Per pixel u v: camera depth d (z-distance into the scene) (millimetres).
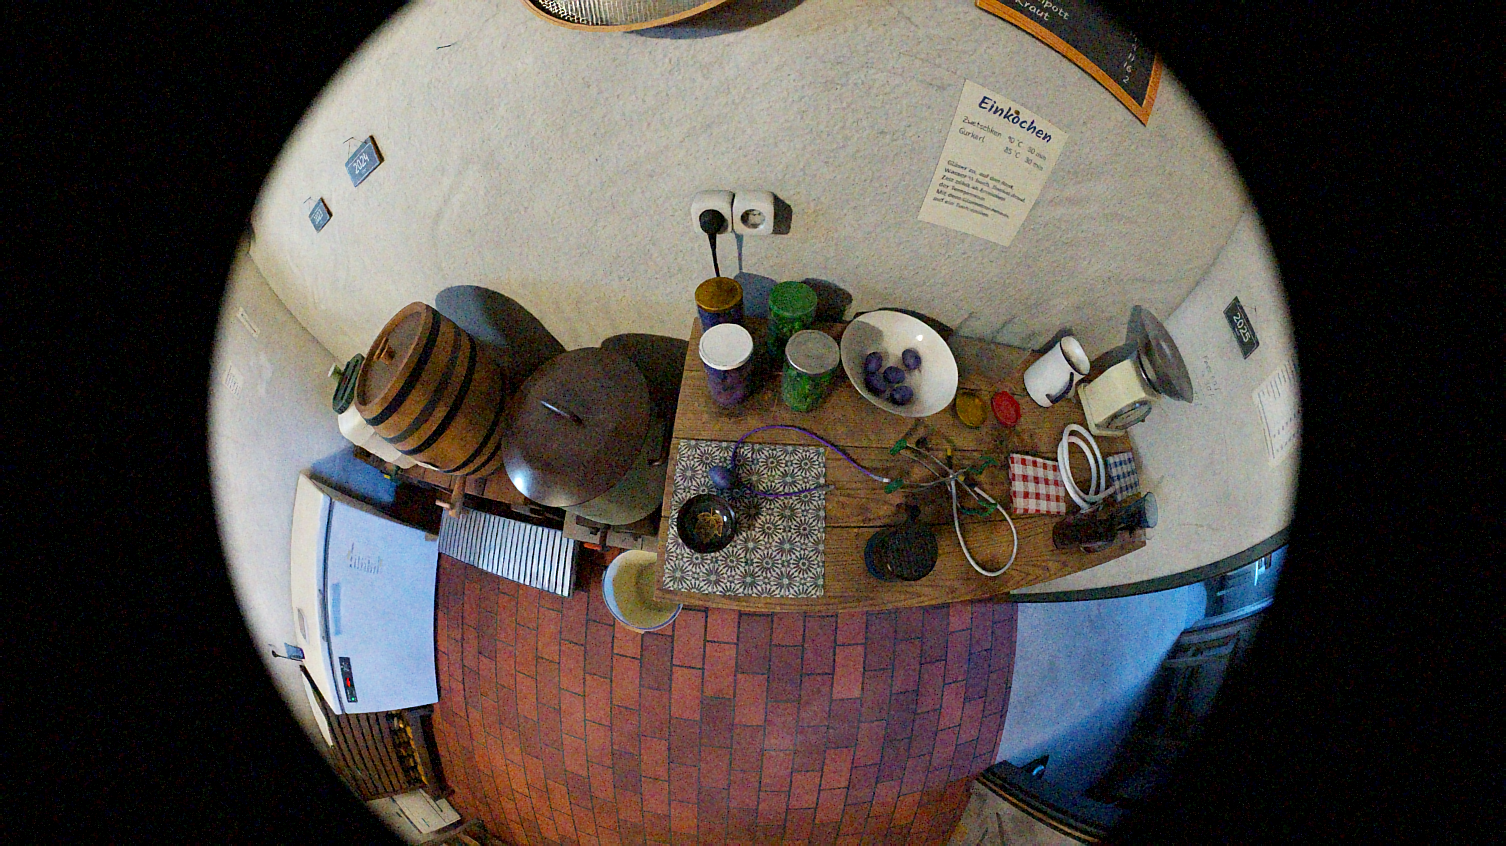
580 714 990
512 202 446
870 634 1174
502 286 650
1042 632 1078
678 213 519
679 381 1060
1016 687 973
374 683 458
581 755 887
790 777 890
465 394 602
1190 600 801
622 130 361
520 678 1030
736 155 415
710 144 397
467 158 326
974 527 534
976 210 434
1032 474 558
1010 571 493
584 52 222
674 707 1044
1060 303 569
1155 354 352
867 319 654
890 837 639
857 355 661
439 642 1029
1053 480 552
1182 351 395
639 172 436
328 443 797
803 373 508
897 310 707
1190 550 306
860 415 630
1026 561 497
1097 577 694
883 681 1080
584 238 556
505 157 355
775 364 676
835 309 728
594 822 676
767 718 1029
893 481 522
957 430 615
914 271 596
